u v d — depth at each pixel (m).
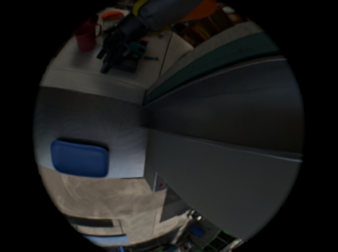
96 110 0.228
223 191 0.111
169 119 0.233
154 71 0.335
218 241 1.612
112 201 0.944
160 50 0.337
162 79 0.201
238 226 0.059
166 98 0.183
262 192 0.059
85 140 0.211
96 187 0.826
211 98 0.131
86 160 0.209
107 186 0.926
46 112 0.105
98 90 0.223
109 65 0.149
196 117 0.155
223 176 0.121
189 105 0.175
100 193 0.849
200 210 0.133
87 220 0.582
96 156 0.231
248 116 0.080
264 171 0.068
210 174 0.143
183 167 0.207
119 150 0.283
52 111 0.124
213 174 0.138
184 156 0.212
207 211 0.120
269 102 0.056
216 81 0.088
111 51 0.124
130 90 0.289
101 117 0.241
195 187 0.163
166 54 0.358
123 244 0.857
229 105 0.103
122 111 0.282
